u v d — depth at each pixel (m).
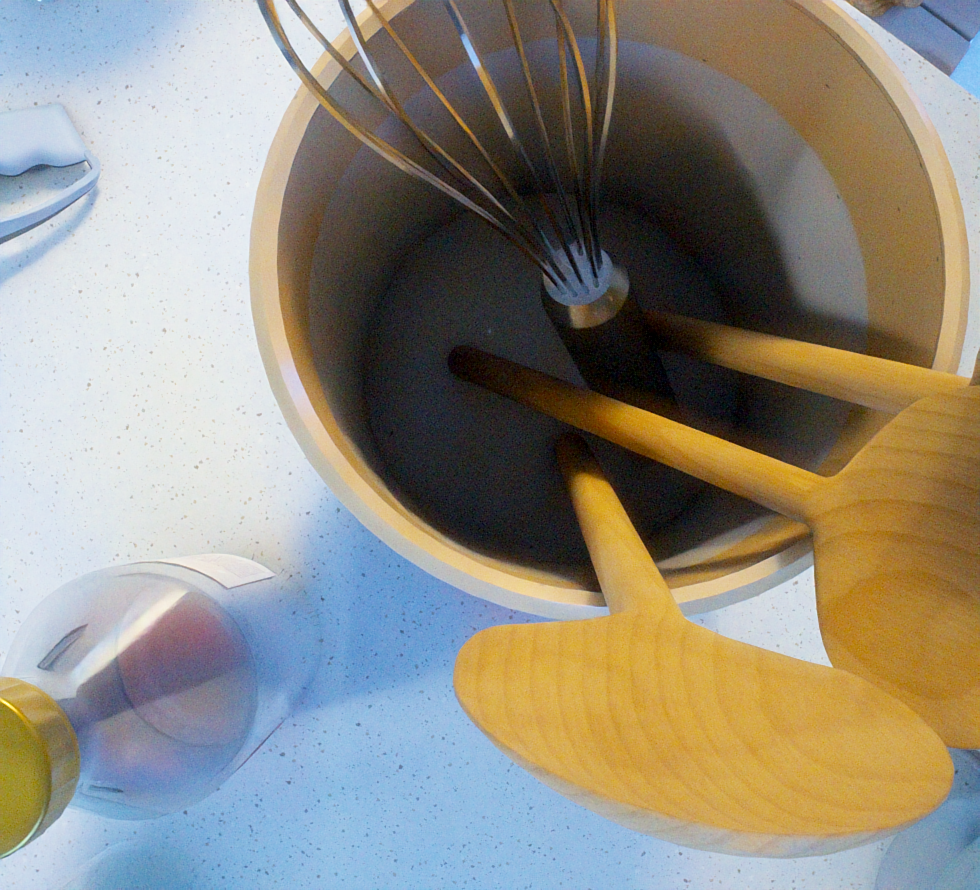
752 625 0.490
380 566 0.489
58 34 0.503
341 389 0.384
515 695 0.151
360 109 0.302
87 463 0.490
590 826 0.483
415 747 0.485
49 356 0.493
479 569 0.258
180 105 0.501
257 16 0.504
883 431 0.236
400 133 0.347
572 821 0.483
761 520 0.329
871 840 0.114
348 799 0.483
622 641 0.185
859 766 0.141
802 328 0.391
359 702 0.486
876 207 0.305
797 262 0.382
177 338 0.494
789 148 0.339
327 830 0.482
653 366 0.393
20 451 0.490
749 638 0.490
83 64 0.502
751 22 0.292
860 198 0.313
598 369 0.376
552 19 0.314
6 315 0.494
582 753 0.137
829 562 0.240
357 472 0.281
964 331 0.264
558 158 0.443
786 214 0.372
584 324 0.345
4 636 0.485
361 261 0.408
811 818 0.122
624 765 0.137
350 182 0.336
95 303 0.495
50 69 0.502
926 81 0.507
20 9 0.503
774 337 0.319
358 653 0.487
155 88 0.502
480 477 0.482
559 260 0.343
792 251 0.383
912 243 0.287
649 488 0.483
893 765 0.140
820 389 0.285
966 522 0.213
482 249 0.489
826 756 0.147
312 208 0.305
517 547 0.481
